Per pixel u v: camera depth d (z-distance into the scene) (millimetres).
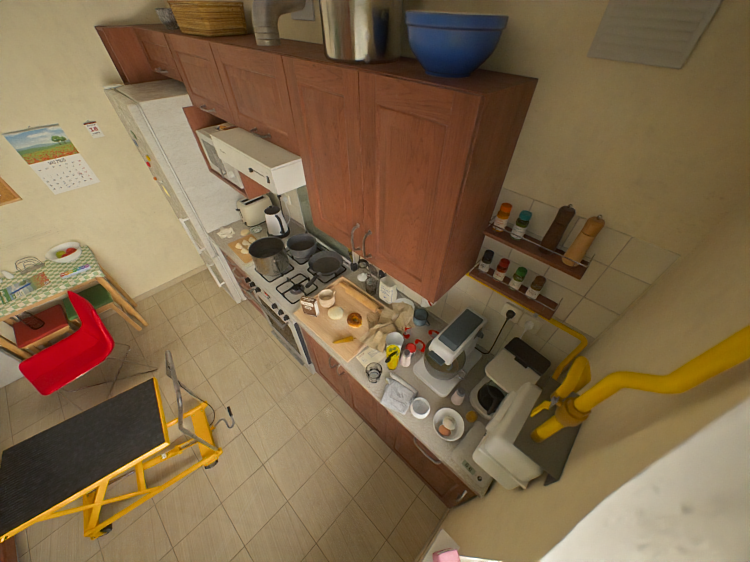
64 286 2055
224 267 2559
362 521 1728
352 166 1022
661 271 812
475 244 1132
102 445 1419
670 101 633
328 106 946
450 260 1005
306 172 1260
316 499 1798
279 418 2141
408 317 1695
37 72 1747
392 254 1141
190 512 1730
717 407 335
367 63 852
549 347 1243
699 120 617
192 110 1777
